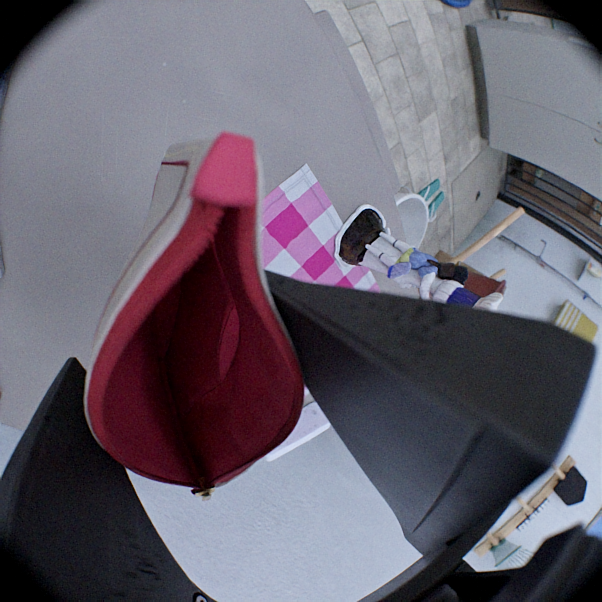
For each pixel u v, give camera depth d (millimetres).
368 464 54
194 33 84
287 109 155
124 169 120
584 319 1038
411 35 534
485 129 1053
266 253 232
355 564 470
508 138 919
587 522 541
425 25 508
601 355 944
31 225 95
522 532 805
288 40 114
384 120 766
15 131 53
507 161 1370
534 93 563
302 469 745
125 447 58
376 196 264
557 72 370
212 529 339
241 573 286
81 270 138
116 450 51
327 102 165
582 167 620
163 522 281
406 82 683
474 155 1203
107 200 125
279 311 55
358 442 52
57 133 76
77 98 71
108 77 75
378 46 537
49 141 75
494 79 679
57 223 108
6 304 101
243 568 299
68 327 151
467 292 195
